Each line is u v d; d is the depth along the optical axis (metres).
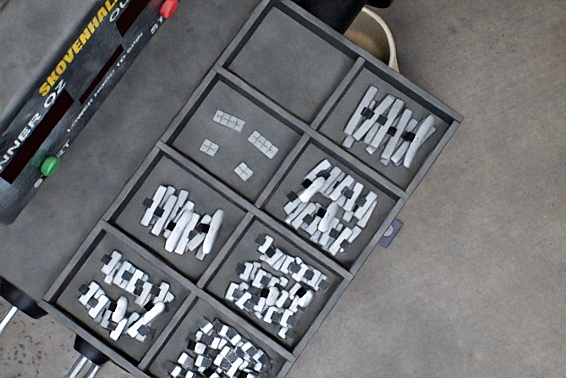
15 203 1.461
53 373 2.550
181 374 1.693
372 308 2.572
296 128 1.730
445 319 2.567
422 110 1.767
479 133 2.640
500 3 2.693
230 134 1.761
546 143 2.635
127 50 1.483
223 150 1.757
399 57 2.671
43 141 1.406
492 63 2.668
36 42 1.268
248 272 1.709
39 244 1.733
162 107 1.769
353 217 1.739
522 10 2.689
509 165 2.627
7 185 1.389
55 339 2.563
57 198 1.745
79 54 1.328
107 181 1.749
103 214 1.741
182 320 1.703
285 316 1.698
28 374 2.550
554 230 2.601
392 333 2.562
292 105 1.769
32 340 2.563
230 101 1.770
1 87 1.259
